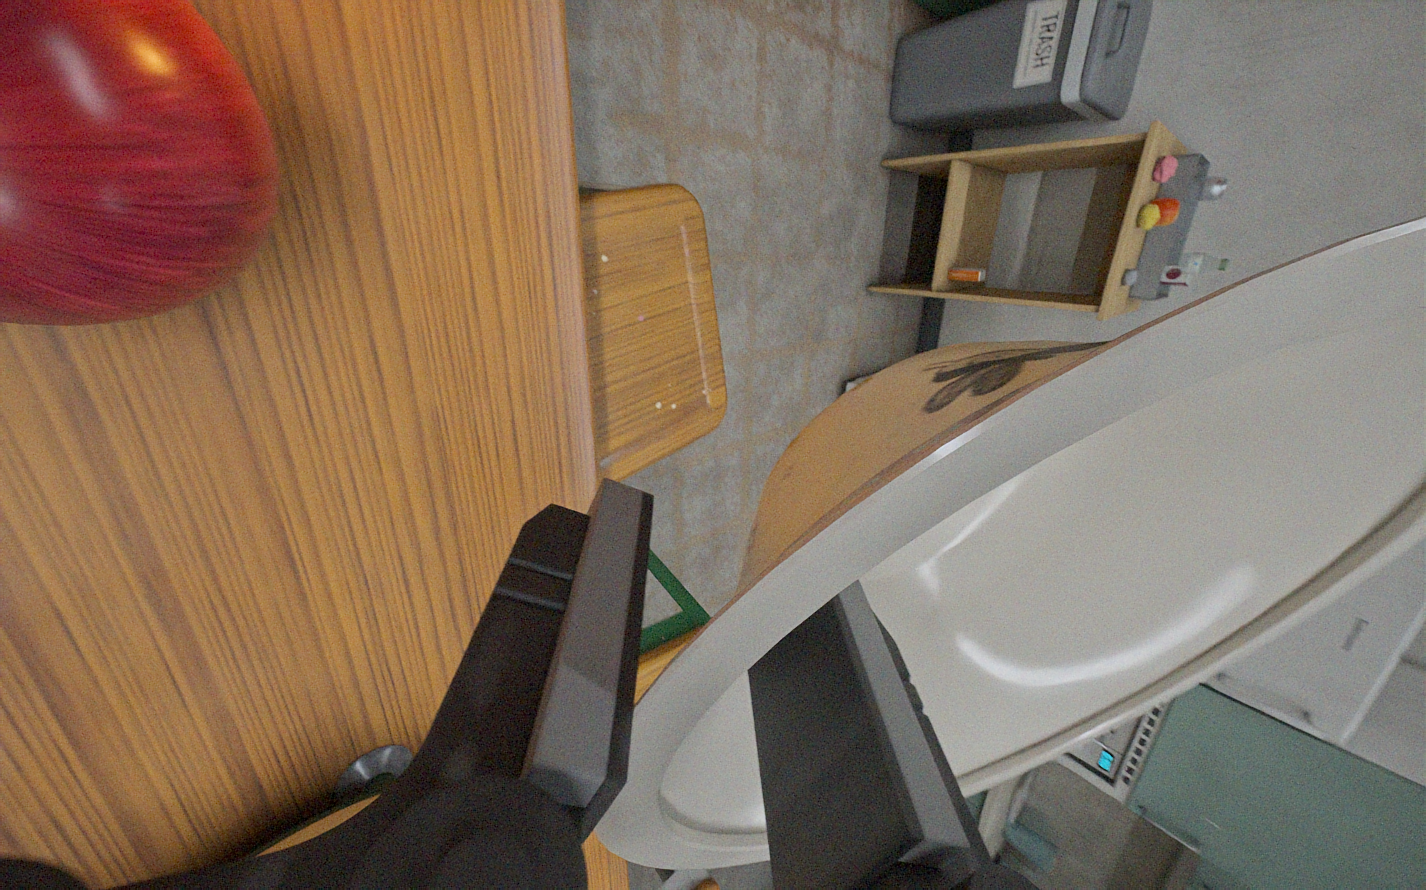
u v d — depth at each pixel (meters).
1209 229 1.591
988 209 1.896
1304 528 0.082
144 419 0.143
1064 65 1.375
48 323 0.100
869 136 1.740
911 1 1.697
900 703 0.054
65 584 0.141
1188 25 1.529
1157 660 0.104
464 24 0.168
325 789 0.205
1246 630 0.096
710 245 1.402
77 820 0.156
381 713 0.212
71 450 0.136
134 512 0.147
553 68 0.190
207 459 0.154
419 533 0.203
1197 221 1.607
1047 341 0.068
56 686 0.146
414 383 0.187
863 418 0.066
